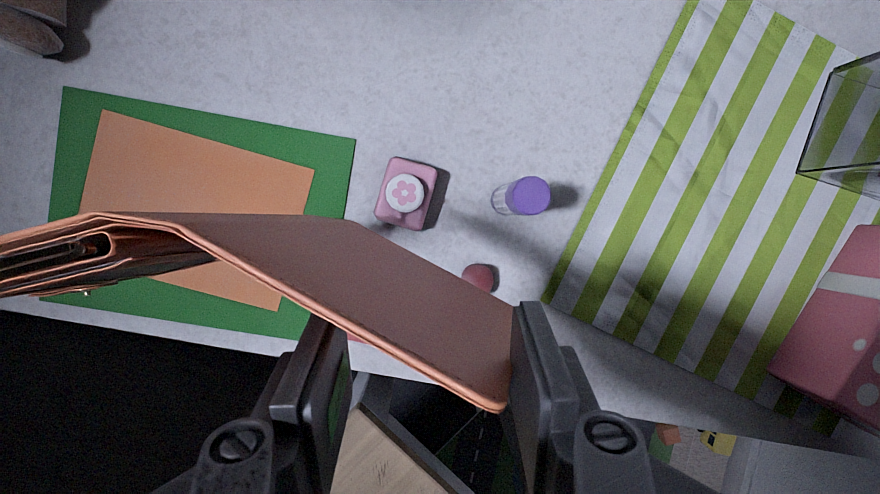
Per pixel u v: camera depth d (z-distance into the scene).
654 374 0.351
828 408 0.343
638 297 0.344
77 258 0.129
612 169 0.336
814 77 0.337
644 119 0.334
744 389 0.354
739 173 0.340
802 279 0.349
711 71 0.333
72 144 0.317
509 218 0.337
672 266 0.344
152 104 0.318
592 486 0.074
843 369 0.297
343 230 0.187
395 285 0.148
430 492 0.354
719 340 0.350
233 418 1.111
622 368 0.350
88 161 0.319
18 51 0.284
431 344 0.114
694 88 0.334
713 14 0.330
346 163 0.327
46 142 0.318
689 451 1.170
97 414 1.095
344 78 0.324
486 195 0.335
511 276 0.340
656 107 0.334
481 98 0.329
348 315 0.106
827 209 0.346
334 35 0.321
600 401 0.351
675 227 0.341
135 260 0.136
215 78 0.320
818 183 0.344
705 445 1.171
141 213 0.121
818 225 0.346
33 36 0.278
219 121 0.320
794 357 0.334
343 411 0.121
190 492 0.074
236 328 0.332
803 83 0.337
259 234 0.131
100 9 0.313
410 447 0.371
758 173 0.341
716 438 1.099
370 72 0.324
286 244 0.134
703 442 1.139
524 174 0.335
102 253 0.170
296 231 0.153
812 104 0.339
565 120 0.333
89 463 1.104
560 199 0.338
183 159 0.321
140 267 0.173
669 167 0.338
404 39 0.324
